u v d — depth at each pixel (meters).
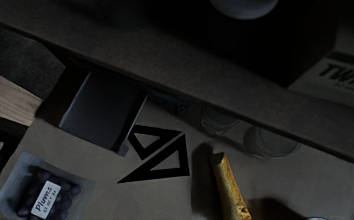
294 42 0.279
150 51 0.280
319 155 0.661
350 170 0.646
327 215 0.612
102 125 0.632
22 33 0.303
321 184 0.637
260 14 0.200
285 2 0.297
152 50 0.280
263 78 0.265
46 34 0.291
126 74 0.284
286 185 0.638
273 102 0.256
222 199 0.590
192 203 0.629
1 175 0.665
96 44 0.284
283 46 0.277
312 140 0.242
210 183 0.644
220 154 0.634
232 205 0.568
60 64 1.744
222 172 0.607
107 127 0.630
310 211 0.616
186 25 0.290
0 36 1.836
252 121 0.257
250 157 0.664
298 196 0.628
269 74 0.266
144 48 0.281
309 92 0.251
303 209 0.618
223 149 0.673
